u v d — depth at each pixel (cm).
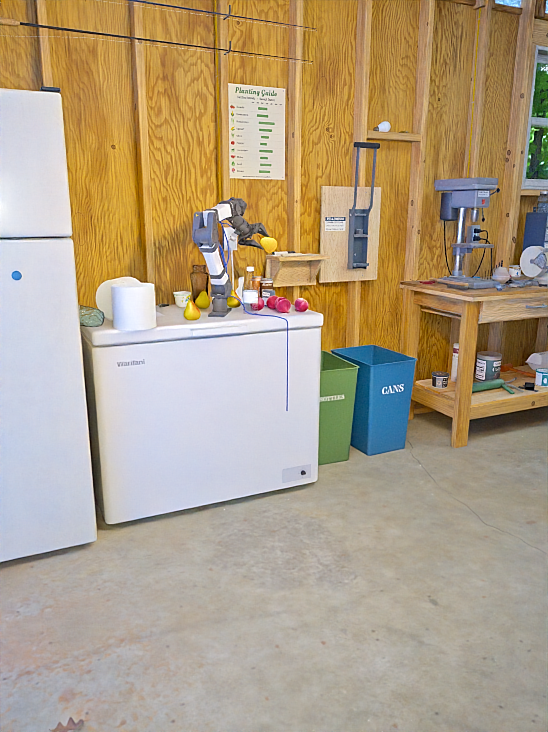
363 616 196.1
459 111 360.5
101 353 226.4
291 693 164.7
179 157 296.6
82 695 163.8
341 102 326.6
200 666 174.4
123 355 230.2
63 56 265.1
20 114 187.6
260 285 287.6
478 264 394.8
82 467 222.7
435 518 258.7
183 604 201.7
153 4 263.8
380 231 356.5
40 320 204.3
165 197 298.3
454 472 304.2
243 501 273.1
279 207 325.5
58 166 195.6
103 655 178.5
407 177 355.7
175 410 244.7
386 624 192.3
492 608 200.3
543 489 286.0
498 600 204.4
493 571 220.8
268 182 319.5
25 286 199.8
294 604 201.9
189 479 254.9
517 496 278.9
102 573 218.7
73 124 273.1
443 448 334.8
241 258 323.0
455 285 324.3
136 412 237.8
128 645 182.6
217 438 256.0
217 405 252.3
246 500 274.1
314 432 276.8
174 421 245.7
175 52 284.5
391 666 174.6
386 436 325.1
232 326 244.2
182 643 183.6
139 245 298.4
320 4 308.9
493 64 363.0
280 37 304.1
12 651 179.9
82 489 224.6
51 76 257.2
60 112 192.3
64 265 203.5
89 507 227.5
